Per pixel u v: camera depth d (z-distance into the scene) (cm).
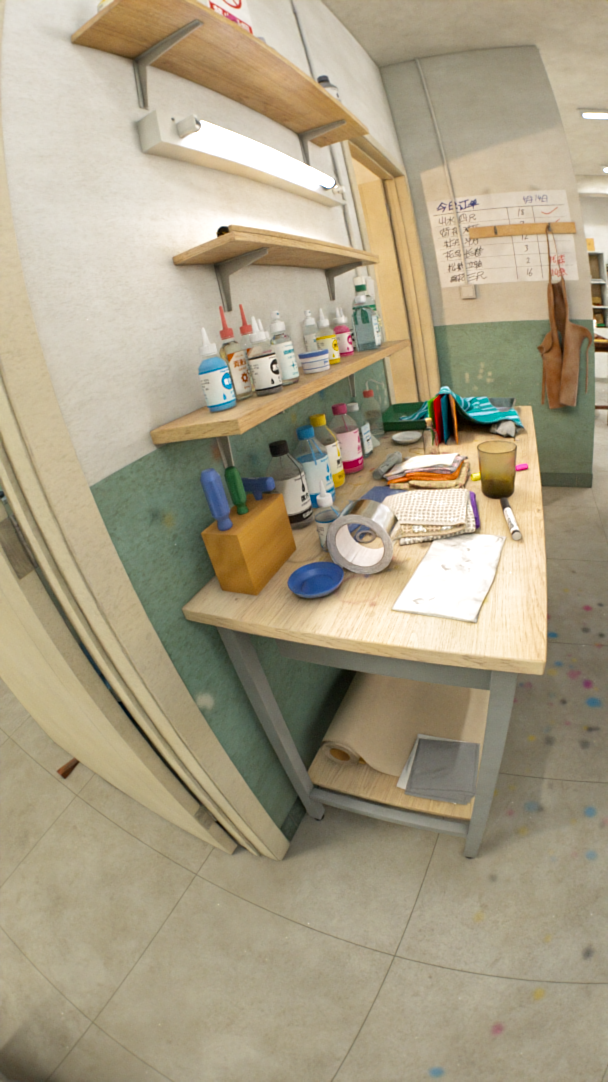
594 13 65.7
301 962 68.9
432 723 109.0
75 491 47.5
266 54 46.2
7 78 22.2
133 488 57.3
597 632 145.5
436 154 180.8
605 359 490.0
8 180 30.4
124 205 47.5
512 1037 40.5
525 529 68.0
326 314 110.0
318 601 62.1
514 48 118.7
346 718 103.9
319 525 71.4
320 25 90.5
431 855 90.7
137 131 44.8
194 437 56.3
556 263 190.4
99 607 52.2
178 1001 58.1
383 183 194.7
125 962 67.0
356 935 74.2
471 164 177.1
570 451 244.2
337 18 103.0
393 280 222.4
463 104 155.3
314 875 91.3
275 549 70.7
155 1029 49.4
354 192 122.6
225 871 94.5
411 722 110.9
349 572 67.3
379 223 206.2
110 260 48.0
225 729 77.7
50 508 45.0
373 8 94.9
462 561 63.2
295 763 90.7
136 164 47.0
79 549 48.4
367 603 59.6
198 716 69.2
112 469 53.8
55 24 21.8
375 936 73.2
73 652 61.1
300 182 83.6
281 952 71.8
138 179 48.3
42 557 50.3
